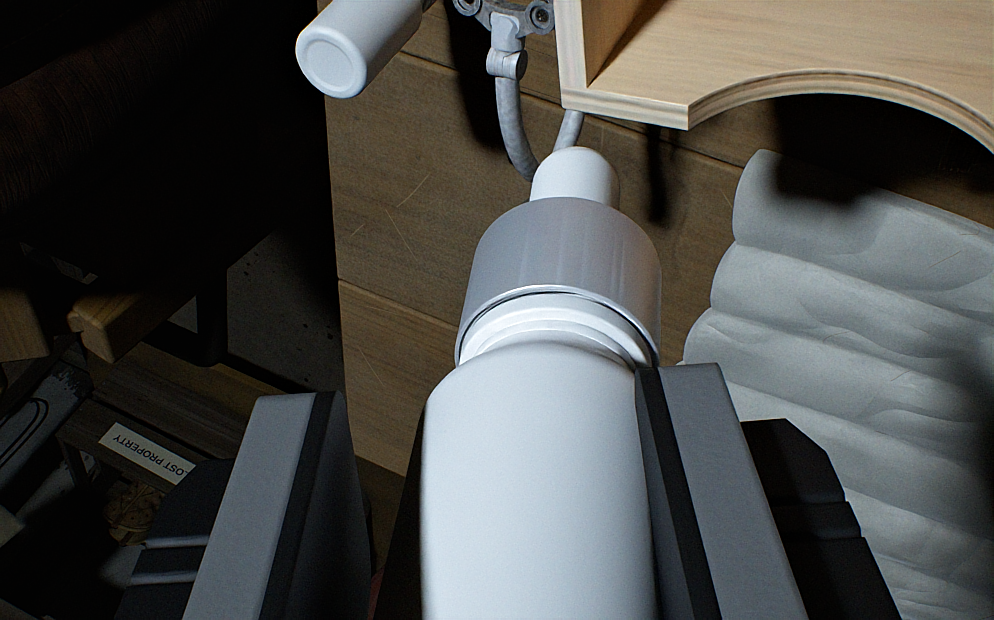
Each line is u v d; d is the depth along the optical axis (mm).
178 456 2009
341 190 506
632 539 88
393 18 341
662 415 86
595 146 421
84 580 2286
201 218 750
